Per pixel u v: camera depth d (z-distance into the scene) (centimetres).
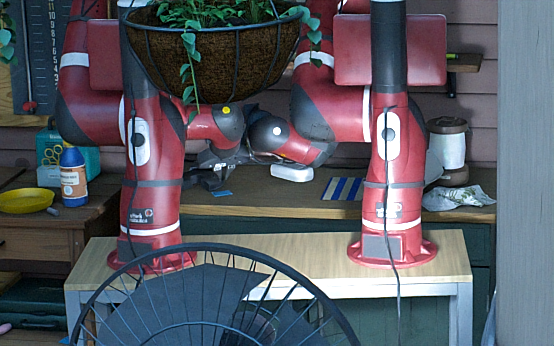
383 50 284.2
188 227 347.5
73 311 282.3
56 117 294.2
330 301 180.0
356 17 288.2
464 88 372.3
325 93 295.8
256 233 346.0
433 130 356.3
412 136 293.0
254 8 227.6
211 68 214.6
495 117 373.8
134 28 216.1
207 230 347.2
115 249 299.3
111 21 284.9
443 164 358.3
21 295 369.7
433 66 290.2
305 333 179.9
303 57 304.3
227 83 217.4
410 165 291.6
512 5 213.1
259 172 372.7
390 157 288.9
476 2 366.3
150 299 178.8
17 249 349.4
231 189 357.0
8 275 392.3
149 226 287.7
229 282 182.6
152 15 233.2
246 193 353.5
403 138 289.5
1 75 381.3
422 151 294.7
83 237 345.7
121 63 283.6
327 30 309.2
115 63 286.9
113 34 285.3
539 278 224.8
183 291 182.5
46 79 379.5
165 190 288.4
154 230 288.3
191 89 211.3
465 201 343.2
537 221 222.2
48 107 381.7
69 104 292.3
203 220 346.6
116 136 291.9
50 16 374.4
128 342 183.5
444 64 290.3
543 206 221.4
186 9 226.1
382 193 290.3
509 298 226.3
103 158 389.9
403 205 291.2
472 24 368.6
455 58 360.4
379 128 288.6
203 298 177.4
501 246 224.0
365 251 293.6
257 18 230.4
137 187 284.4
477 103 373.9
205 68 214.7
